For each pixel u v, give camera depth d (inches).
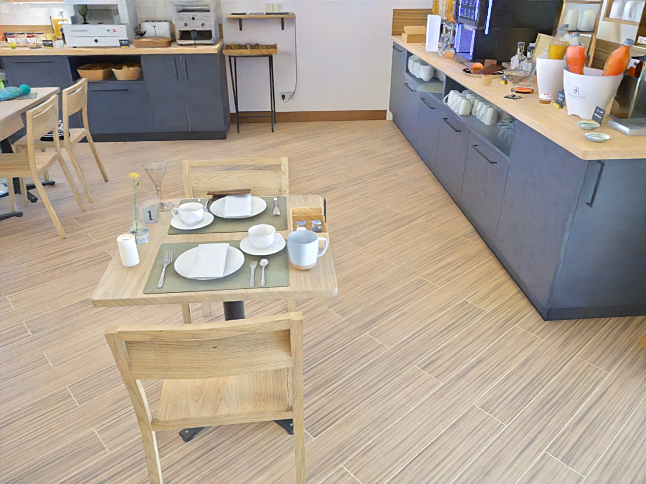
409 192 158.26
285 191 89.36
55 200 152.42
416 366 89.30
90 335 96.62
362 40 216.22
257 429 77.03
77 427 77.31
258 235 66.15
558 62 105.74
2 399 82.29
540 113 100.76
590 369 88.65
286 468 71.05
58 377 86.72
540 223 97.04
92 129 198.35
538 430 76.95
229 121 221.89
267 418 57.44
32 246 127.33
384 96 228.44
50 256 122.94
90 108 194.50
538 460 72.26
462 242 129.53
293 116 228.80
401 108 206.23
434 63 157.13
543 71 108.62
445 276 115.26
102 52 184.63
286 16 202.76
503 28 138.64
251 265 61.66
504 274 116.05
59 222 129.45
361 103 229.07
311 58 217.96
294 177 169.40
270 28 210.89
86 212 145.00
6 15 200.25
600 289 95.38
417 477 69.82
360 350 92.95
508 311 103.57
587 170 83.20
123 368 49.42
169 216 74.40
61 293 109.02
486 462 71.96
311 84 223.19
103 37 185.34
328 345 94.17
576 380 86.28
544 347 93.77
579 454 73.16
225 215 71.92
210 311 103.41
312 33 213.20
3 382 85.66
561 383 85.65
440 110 155.55
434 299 107.27
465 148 135.47
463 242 129.53
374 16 212.08
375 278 114.54
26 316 101.83
